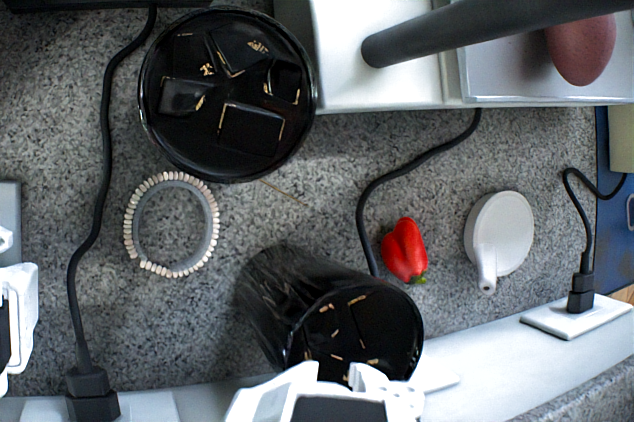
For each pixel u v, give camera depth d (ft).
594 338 1.173
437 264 1.401
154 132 0.773
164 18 1.184
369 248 1.169
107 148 1.156
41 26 1.117
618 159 1.499
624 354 1.024
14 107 1.117
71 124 1.152
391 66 1.012
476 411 0.963
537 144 1.470
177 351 1.244
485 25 0.626
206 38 0.785
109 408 1.002
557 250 1.526
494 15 0.598
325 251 1.316
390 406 0.411
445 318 1.424
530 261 1.495
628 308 1.274
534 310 1.491
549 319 1.336
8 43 1.101
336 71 0.985
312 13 0.972
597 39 0.874
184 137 0.789
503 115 1.427
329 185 1.306
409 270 1.293
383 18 1.002
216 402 1.153
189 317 1.246
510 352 1.222
